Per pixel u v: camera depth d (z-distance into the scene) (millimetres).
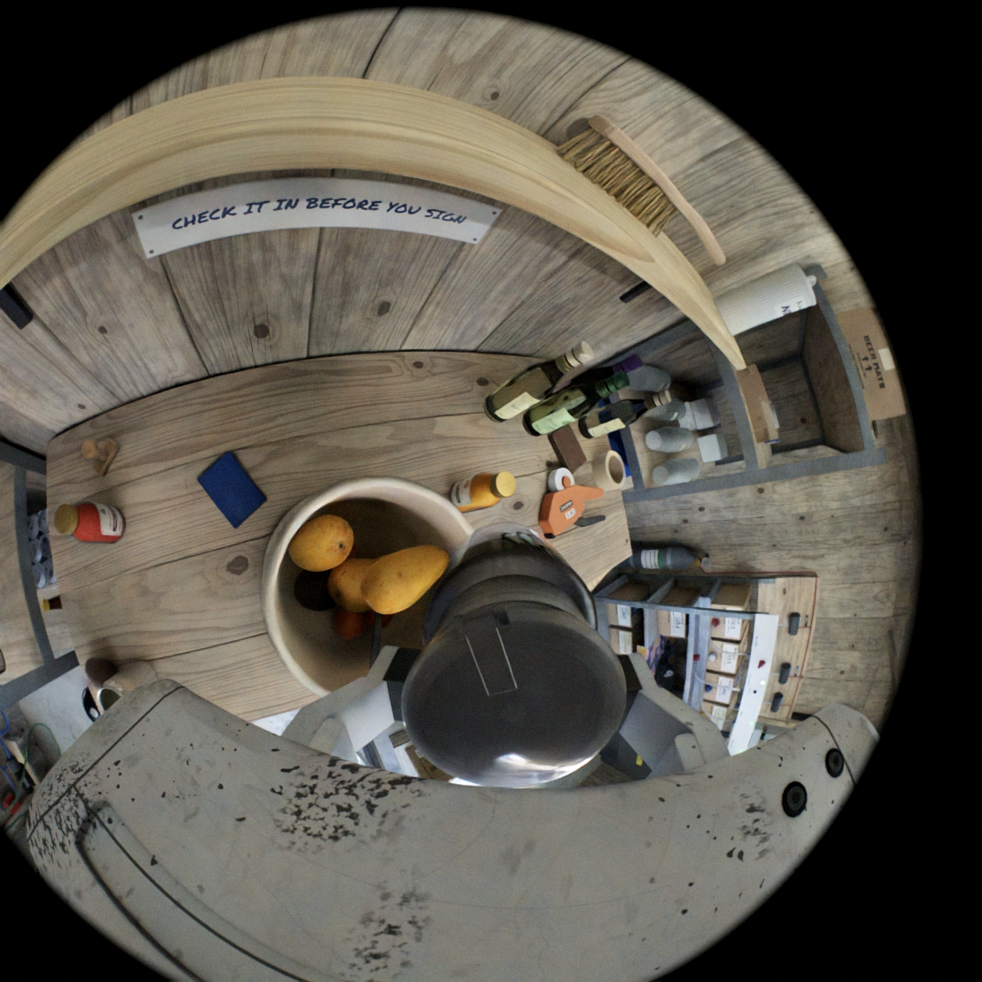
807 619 618
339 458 498
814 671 503
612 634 1782
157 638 366
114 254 121
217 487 412
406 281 366
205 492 416
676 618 1298
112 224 86
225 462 418
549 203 93
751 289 189
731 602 1000
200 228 161
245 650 421
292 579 432
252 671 422
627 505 1861
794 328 313
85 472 325
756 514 971
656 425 846
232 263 232
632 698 58
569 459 669
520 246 309
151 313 235
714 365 805
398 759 1223
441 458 565
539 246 307
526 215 246
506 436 625
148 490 378
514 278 386
